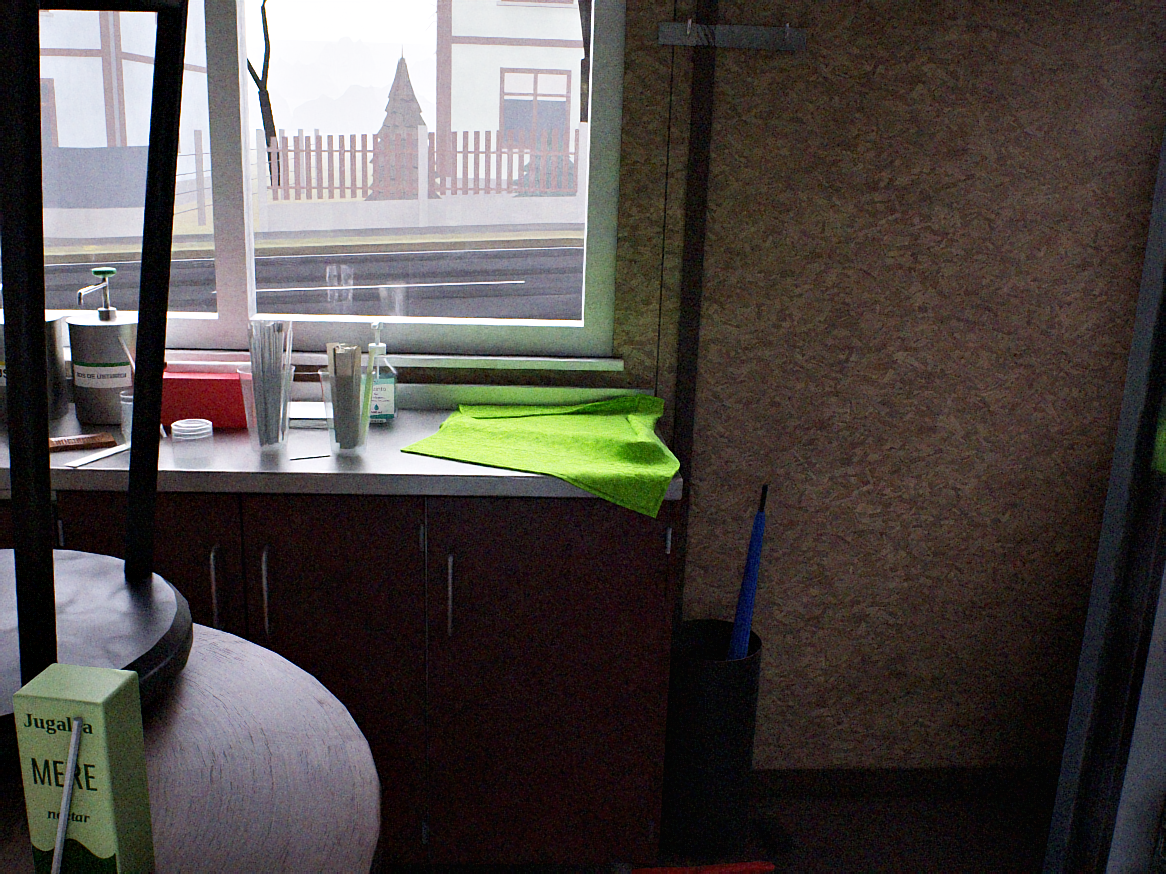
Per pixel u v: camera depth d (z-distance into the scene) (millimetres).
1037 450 2375
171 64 823
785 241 2228
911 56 2146
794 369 2299
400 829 2018
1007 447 2369
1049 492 2402
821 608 2445
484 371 2266
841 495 2378
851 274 2253
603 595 1917
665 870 2195
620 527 1886
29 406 624
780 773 2541
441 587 1898
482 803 2012
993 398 2338
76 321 2013
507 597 1909
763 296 2255
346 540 1866
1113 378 2341
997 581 2451
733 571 2411
